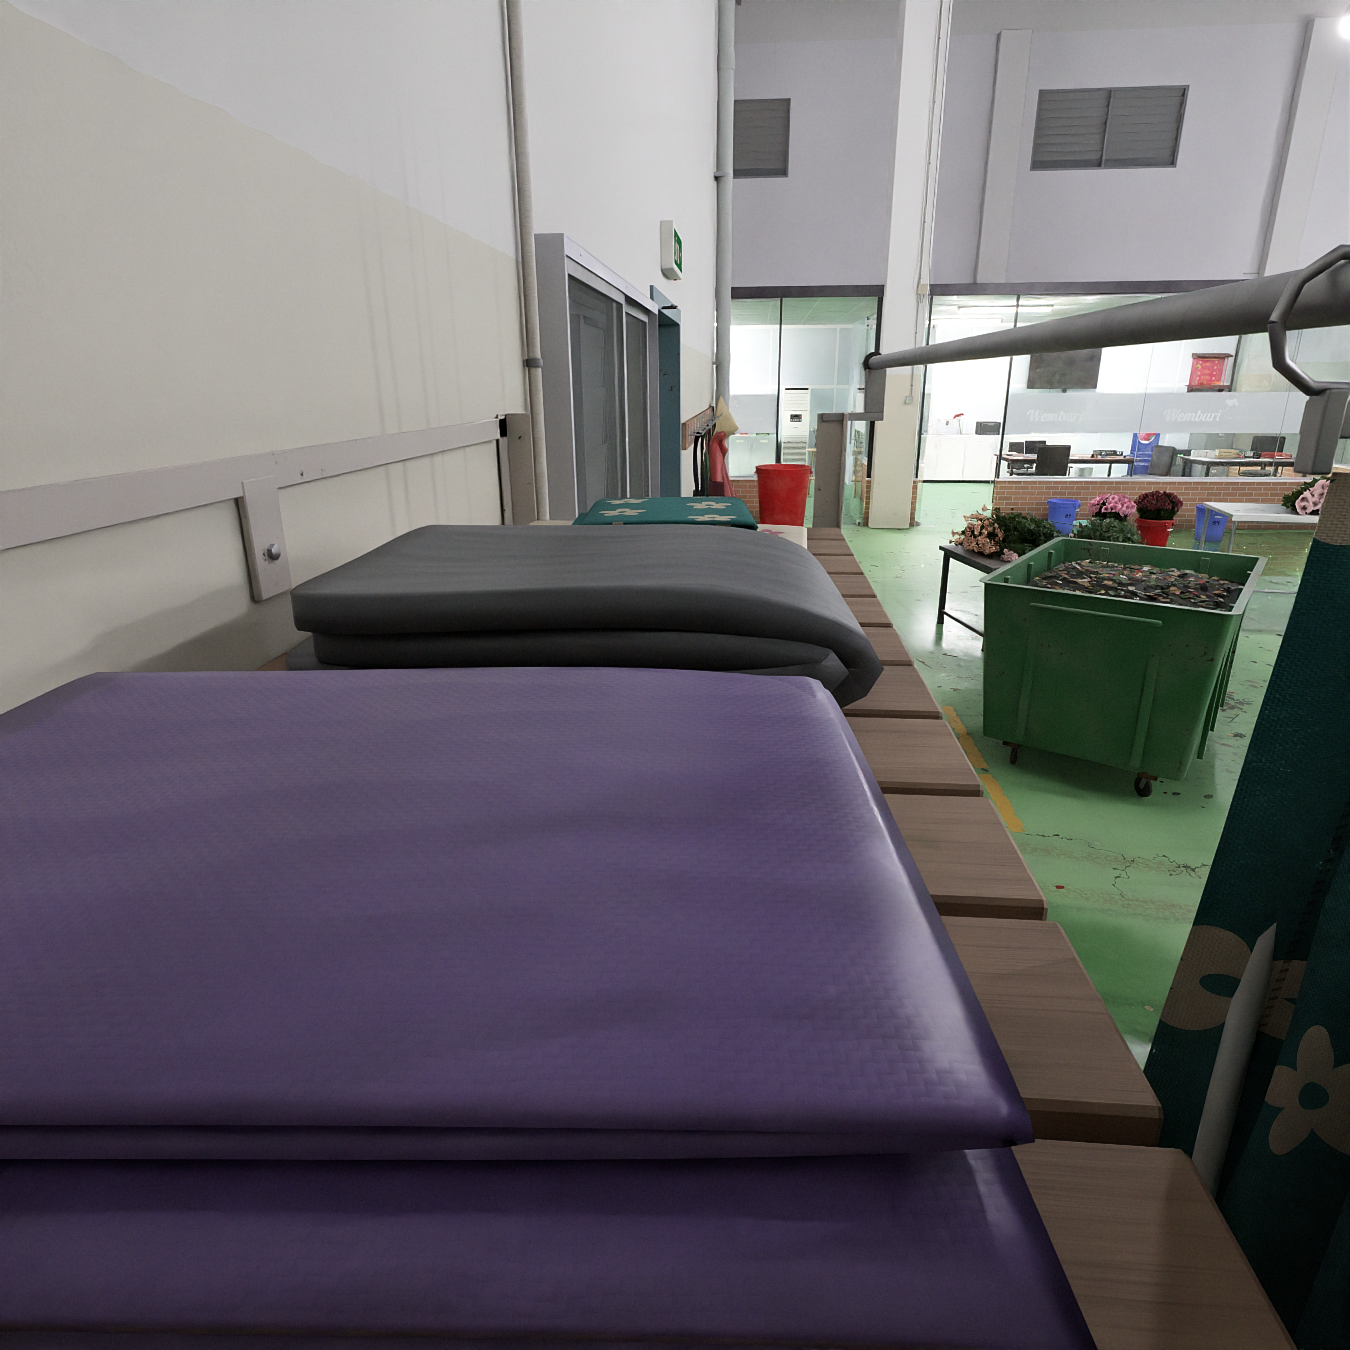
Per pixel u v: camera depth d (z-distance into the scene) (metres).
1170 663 3.582
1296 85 13.758
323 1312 0.110
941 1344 0.109
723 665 0.424
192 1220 0.122
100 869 0.188
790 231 15.111
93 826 0.207
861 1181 0.130
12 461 0.385
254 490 0.559
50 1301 0.111
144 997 0.149
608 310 1.838
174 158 0.486
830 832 0.206
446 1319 0.109
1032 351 0.450
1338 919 0.233
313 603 0.423
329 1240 0.119
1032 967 0.273
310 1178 0.129
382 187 0.754
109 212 0.438
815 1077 0.133
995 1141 0.127
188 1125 0.132
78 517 0.415
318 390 0.652
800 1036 0.141
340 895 0.177
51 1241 0.119
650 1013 0.146
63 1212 0.124
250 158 0.558
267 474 0.576
